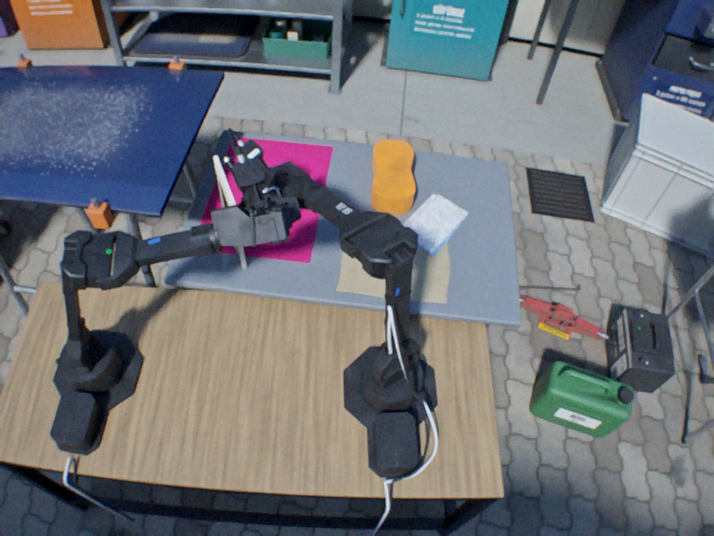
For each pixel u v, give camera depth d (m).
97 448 1.045
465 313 1.240
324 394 1.163
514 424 1.739
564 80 2.921
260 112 2.549
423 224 1.374
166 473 1.034
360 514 1.544
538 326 1.960
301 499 1.557
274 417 1.124
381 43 2.979
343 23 2.864
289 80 2.713
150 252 0.836
